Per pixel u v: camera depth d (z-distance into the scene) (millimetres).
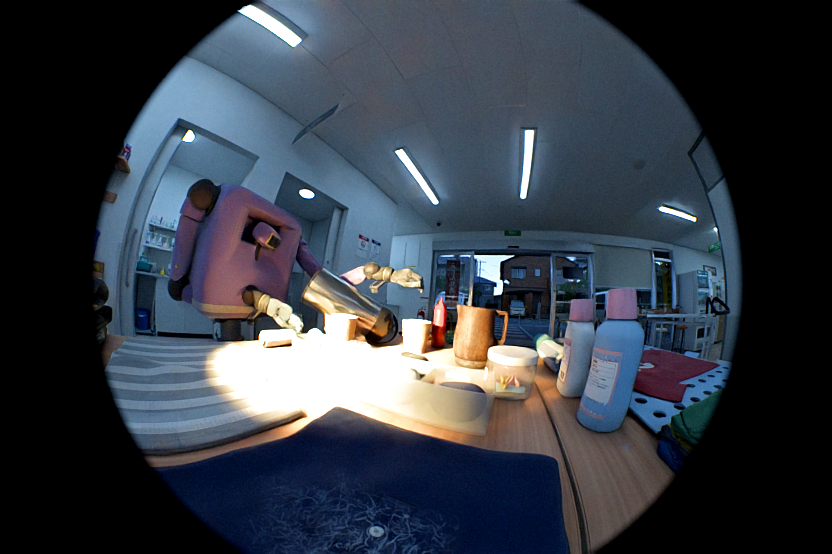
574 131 977
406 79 891
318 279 575
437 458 133
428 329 608
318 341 437
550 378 363
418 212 3342
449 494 87
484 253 5682
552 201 2237
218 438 73
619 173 1136
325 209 3320
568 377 264
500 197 2483
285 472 79
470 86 896
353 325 535
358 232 2263
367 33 447
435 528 51
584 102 632
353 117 1276
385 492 85
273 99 830
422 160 1926
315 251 3739
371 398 280
